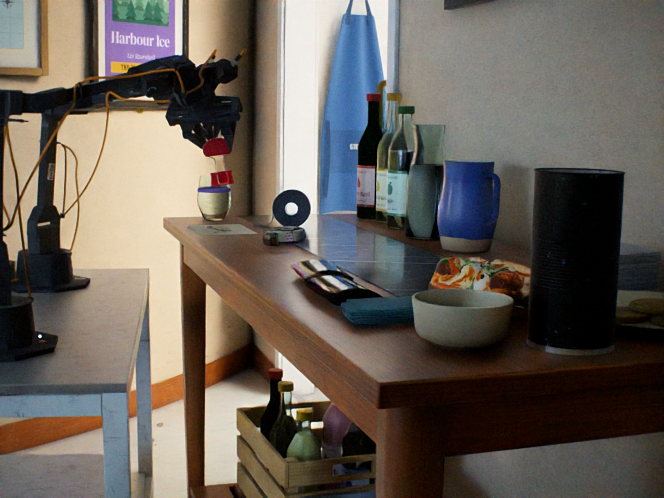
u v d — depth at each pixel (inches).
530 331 43.05
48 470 91.46
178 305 146.48
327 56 149.01
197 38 145.00
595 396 41.78
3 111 63.32
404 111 83.84
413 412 39.18
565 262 41.16
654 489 60.74
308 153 146.73
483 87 82.20
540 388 39.21
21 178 120.56
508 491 79.97
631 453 63.11
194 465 93.86
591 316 41.32
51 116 86.48
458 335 41.39
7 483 87.90
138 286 90.06
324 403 94.72
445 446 39.90
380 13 150.52
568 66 69.14
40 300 82.72
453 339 41.51
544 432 41.26
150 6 134.14
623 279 54.85
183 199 145.36
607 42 64.30
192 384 92.48
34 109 63.55
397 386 37.26
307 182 147.35
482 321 41.24
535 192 42.36
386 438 40.16
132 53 132.12
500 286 48.46
